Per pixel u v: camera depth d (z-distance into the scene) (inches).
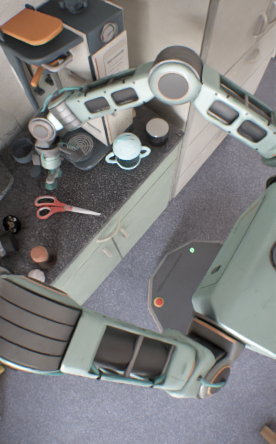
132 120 39.43
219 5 23.26
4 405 61.95
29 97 29.54
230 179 76.80
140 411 61.69
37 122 26.91
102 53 24.90
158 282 60.20
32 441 59.42
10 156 40.45
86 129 39.53
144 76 21.77
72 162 38.93
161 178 48.67
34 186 39.09
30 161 40.13
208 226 73.51
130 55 37.71
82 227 37.43
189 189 76.23
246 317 19.38
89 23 22.25
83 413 61.64
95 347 13.49
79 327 12.95
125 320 67.76
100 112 25.09
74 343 12.78
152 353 16.45
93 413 61.65
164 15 27.99
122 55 27.36
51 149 29.51
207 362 18.38
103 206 38.13
